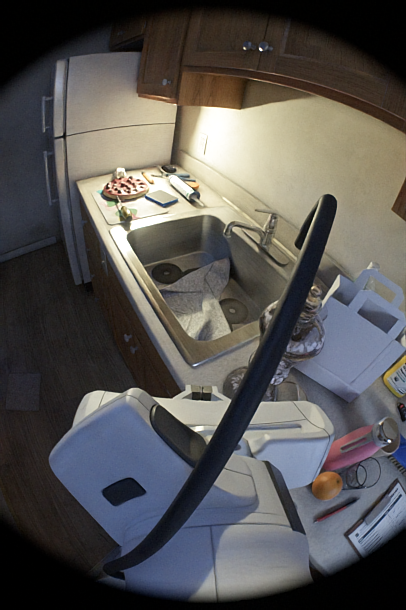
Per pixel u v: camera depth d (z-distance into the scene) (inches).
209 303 40.09
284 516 3.22
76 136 42.28
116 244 35.74
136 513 3.33
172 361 25.48
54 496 37.87
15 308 67.26
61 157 43.80
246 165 42.24
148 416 3.69
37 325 65.23
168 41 25.51
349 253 31.96
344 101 14.05
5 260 79.02
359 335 20.41
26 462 41.03
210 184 51.53
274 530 2.79
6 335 60.79
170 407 7.95
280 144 34.42
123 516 3.36
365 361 21.10
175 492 3.28
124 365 62.80
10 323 63.58
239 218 44.98
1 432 43.49
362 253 30.17
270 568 2.10
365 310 23.21
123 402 3.62
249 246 40.04
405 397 25.47
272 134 34.73
